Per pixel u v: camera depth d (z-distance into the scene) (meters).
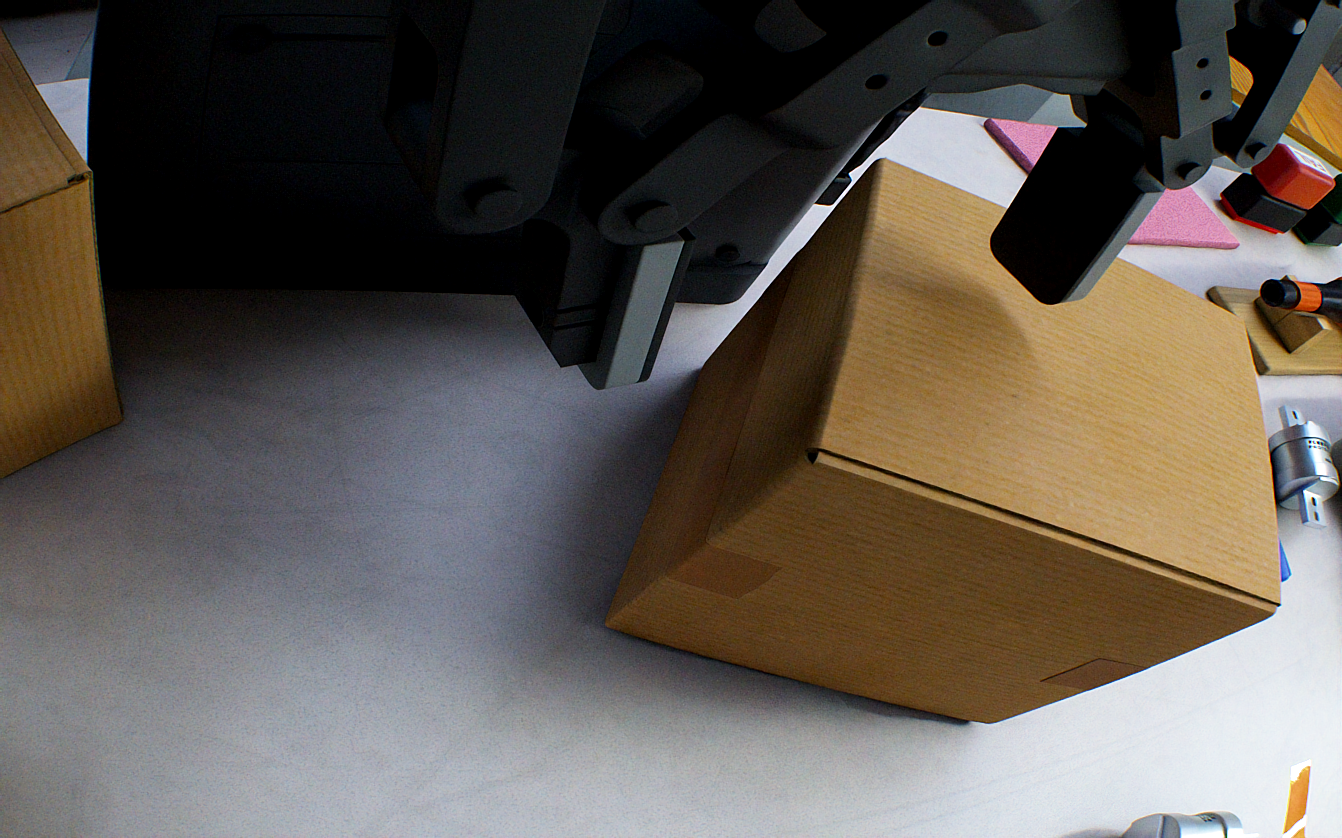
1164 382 0.199
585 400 0.280
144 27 0.170
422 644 0.226
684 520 0.215
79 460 0.223
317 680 0.213
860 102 0.102
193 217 0.237
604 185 0.111
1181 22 0.099
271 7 0.176
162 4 0.165
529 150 0.098
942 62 0.099
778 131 0.105
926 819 0.235
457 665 0.225
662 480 0.264
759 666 0.241
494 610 0.236
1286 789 0.272
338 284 0.274
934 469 0.163
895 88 0.101
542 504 0.257
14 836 0.160
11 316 0.165
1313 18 0.116
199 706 0.199
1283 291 0.370
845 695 0.250
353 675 0.216
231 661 0.208
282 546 0.229
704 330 0.308
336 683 0.214
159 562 0.216
